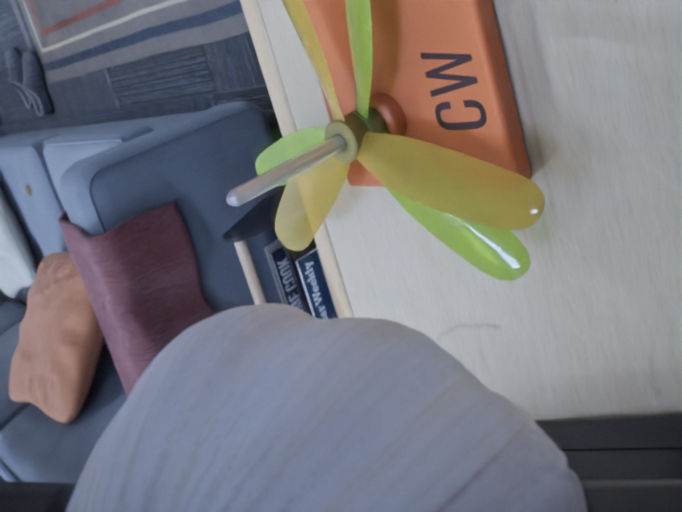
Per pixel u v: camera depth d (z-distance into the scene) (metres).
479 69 0.178
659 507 0.053
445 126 0.193
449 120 0.192
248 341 0.056
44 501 0.061
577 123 0.175
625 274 0.180
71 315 1.554
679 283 0.170
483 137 0.185
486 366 0.231
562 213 0.188
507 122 0.181
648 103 0.160
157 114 2.130
